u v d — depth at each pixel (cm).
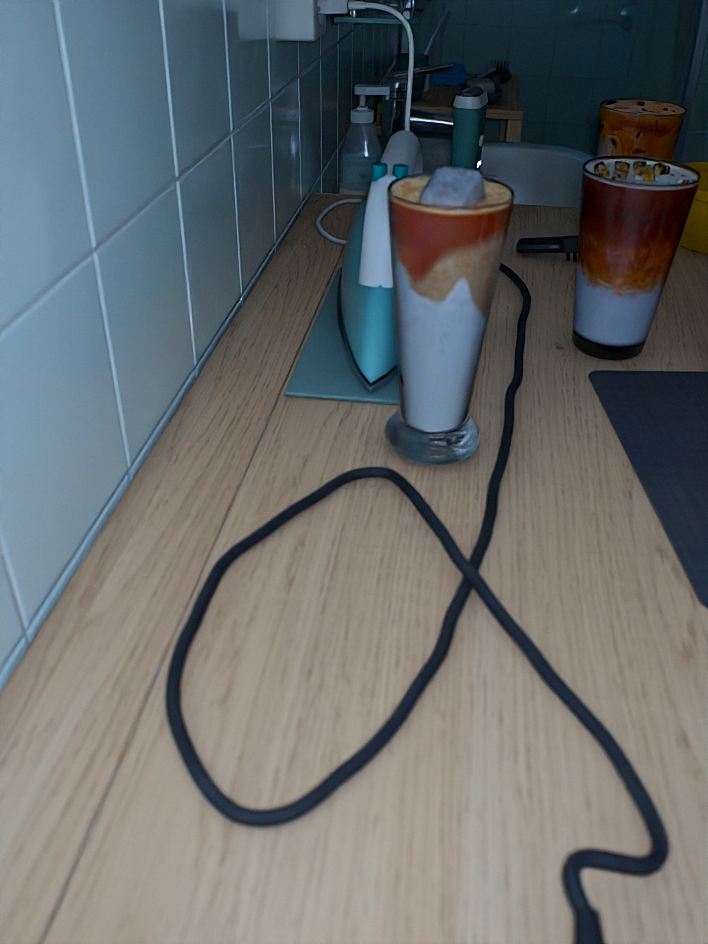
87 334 46.9
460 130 93.1
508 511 52.0
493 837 33.7
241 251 78.2
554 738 37.8
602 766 36.6
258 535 48.8
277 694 39.8
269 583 46.3
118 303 50.8
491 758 36.9
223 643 42.5
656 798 35.2
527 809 34.8
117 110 48.0
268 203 87.1
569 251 87.9
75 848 33.0
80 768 36.2
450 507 52.3
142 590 45.6
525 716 38.8
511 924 30.7
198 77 61.5
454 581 46.6
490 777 36.1
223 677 40.6
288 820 33.8
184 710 38.9
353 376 65.8
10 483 39.9
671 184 61.4
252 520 51.0
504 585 46.3
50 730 37.8
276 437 58.9
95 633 42.9
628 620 44.1
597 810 34.7
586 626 43.7
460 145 94.1
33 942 29.9
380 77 177.3
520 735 37.9
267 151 84.5
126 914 30.9
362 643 42.6
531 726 38.3
